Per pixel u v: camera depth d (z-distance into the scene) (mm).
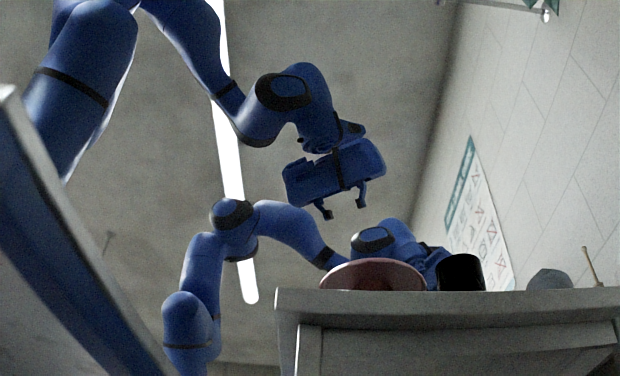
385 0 1890
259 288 3527
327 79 2199
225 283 3508
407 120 2343
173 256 3299
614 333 592
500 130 1391
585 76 860
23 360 451
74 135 476
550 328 609
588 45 838
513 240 1252
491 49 1460
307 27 2008
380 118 2345
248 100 862
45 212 233
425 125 2358
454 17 1910
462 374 745
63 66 479
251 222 1255
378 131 2405
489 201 1463
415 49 2052
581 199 881
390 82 2189
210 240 1230
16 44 2067
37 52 2107
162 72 2201
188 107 2351
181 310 977
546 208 1052
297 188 883
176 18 814
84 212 3012
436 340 606
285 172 914
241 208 1225
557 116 1001
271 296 3601
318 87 889
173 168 2667
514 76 1268
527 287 734
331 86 2226
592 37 818
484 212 1507
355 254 1133
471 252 1620
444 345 600
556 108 1005
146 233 3126
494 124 1446
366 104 2290
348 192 2735
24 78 2224
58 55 482
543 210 1068
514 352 585
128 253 3320
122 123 2440
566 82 949
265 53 2113
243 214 1223
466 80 1760
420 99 2247
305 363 574
